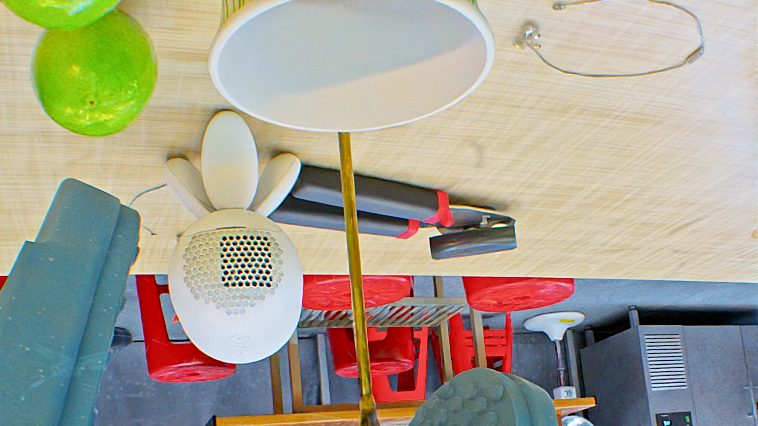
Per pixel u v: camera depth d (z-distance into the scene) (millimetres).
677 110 541
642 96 517
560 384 4580
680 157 622
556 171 627
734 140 598
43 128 462
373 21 267
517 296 2188
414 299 2396
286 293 471
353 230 426
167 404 4053
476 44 239
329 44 266
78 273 92
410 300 2391
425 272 854
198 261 448
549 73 478
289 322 502
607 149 595
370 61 267
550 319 4498
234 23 200
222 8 215
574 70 477
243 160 482
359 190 585
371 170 589
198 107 468
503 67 466
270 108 252
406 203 612
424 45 261
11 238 619
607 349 4687
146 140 498
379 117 266
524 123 541
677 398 4438
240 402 4206
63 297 89
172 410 4056
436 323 2671
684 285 4207
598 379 4782
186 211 619
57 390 83
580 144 582
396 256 791
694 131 577
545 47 449
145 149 510
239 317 458
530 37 434
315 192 566
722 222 790
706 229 808
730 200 729
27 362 82
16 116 444
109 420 3931
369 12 268
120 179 547
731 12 426
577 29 433
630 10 419
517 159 598
